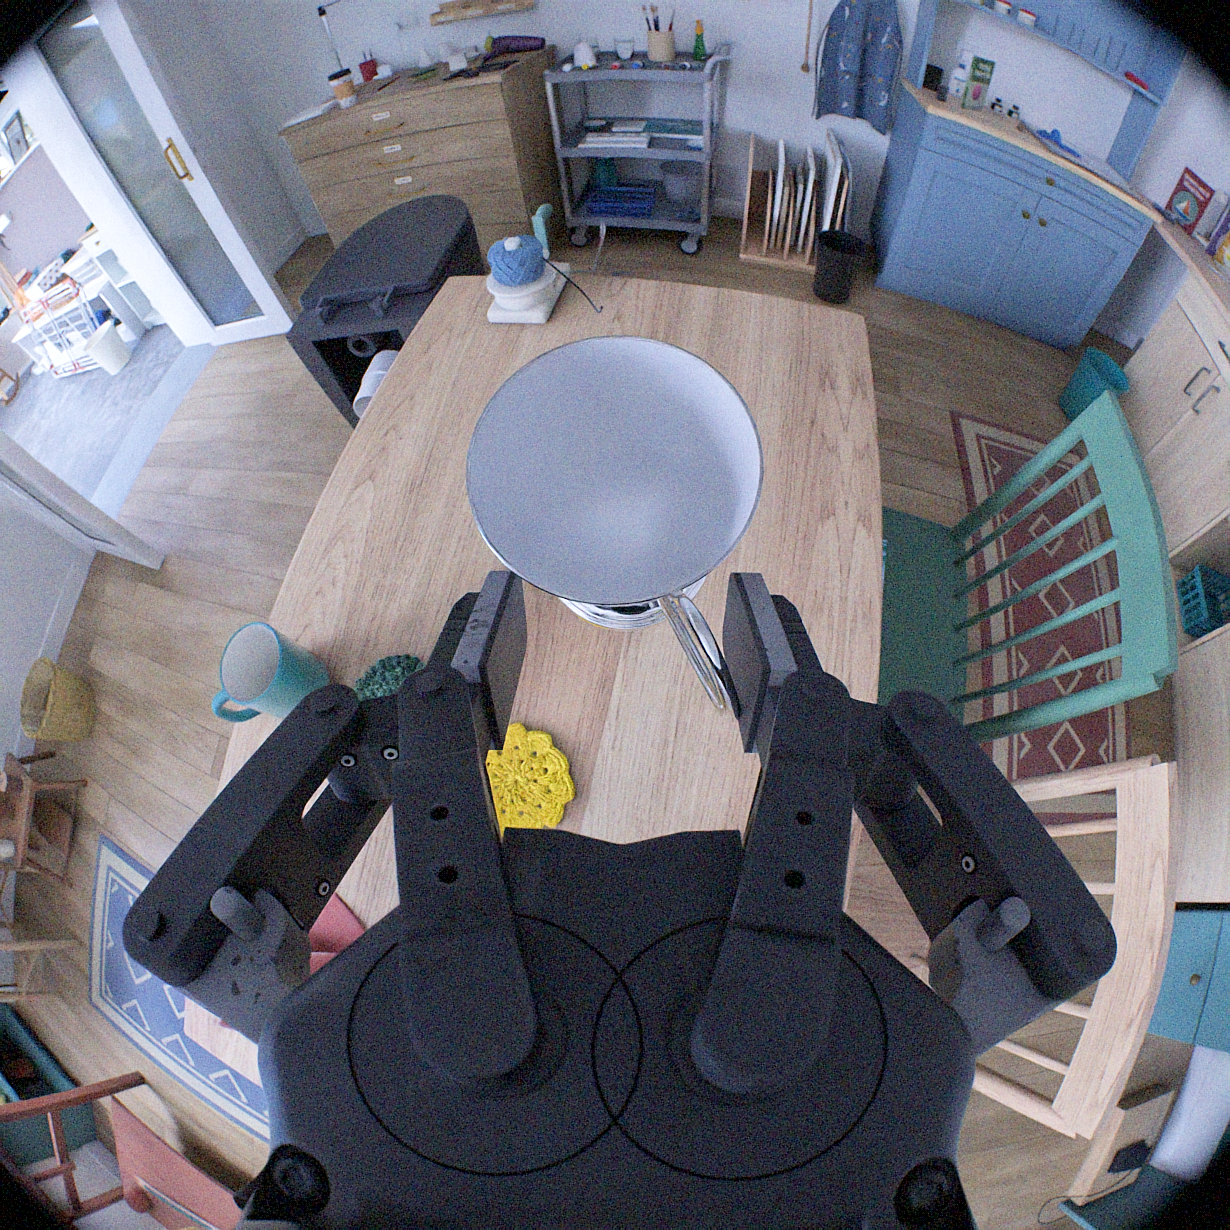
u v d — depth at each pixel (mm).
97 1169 557
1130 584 413
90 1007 951
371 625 554
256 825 63
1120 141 786
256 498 1583
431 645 540
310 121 1187
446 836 59
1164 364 1047
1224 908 630
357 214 1644
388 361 1332
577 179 1928
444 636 109
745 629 108
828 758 74
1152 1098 538
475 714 93
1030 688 1157
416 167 1440
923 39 827
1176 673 1073
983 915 56
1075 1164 564
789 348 653
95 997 965
